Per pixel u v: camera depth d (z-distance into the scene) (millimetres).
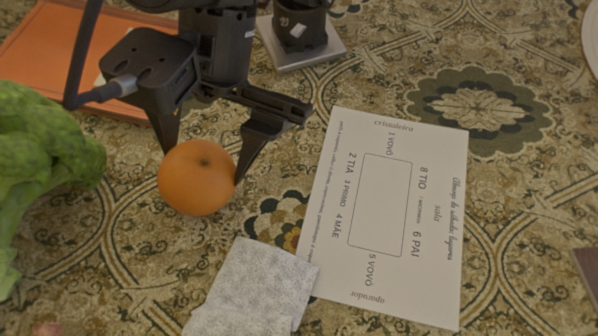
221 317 340
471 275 398
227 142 463
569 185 447
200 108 484
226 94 332
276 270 380
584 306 388
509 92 506
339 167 449
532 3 581
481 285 394
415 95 501
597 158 464
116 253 400
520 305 387
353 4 574
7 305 377
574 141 474
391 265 399
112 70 263
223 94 330
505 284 395
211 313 346
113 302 379
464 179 445
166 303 379
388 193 436
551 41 548
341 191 435
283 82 506
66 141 348
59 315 373
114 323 371
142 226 414
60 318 372
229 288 376
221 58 325
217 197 382
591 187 447
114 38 512
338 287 388
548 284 396
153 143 459
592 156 465
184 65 275
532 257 408
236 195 432
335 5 572
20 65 488
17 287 384
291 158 455
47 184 378
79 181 427
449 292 388
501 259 407
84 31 202
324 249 404
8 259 355
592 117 491
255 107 350
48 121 339
